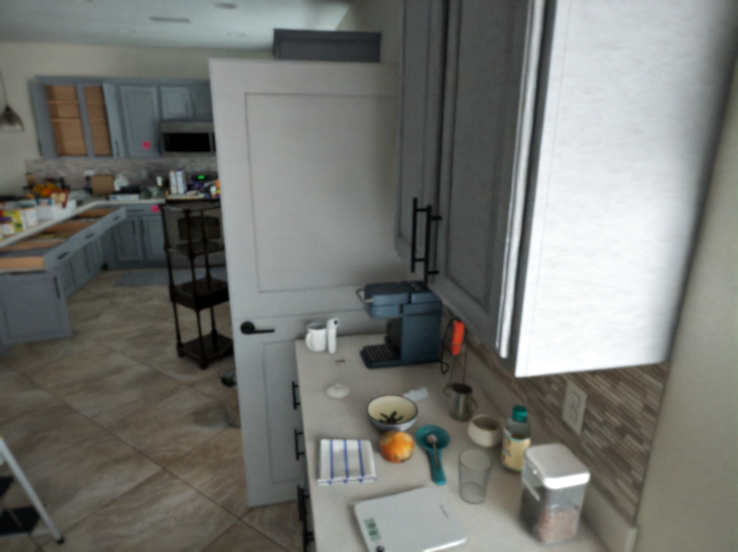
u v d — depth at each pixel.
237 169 1.807
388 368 1.773
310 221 1.938
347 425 1.434
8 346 3.904
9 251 3.827
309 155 1.860
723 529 0.764
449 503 1.138
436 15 1.015
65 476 2.494
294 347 2.088
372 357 1.784
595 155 0.702
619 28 0.652
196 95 5.846
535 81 0.677
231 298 1.953
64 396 3.231
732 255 0.724
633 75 0.676
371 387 1.644
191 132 5.866
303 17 4.261
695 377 0.800
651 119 0.702
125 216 5.674
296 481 2.291
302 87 1.772
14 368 3.601
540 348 0.787
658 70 0.681
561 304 0.769
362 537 1.043
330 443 1.322
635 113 0.694
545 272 0.745
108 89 5.454
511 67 0.713
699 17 0.669
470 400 1.450
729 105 0.716
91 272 5.466
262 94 1.756
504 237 0.764
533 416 1.313
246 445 2.169
